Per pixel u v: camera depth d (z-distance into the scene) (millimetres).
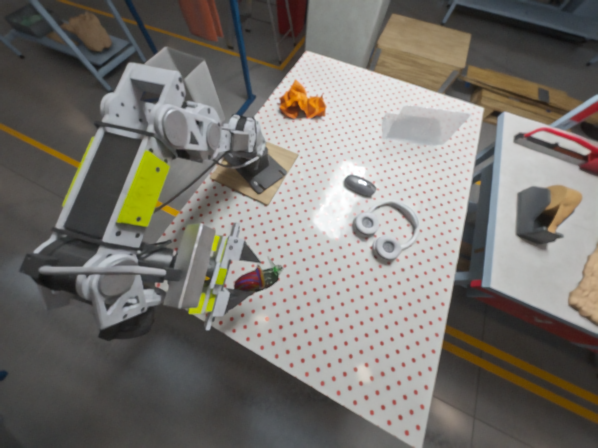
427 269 537
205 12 1183
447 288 519
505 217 675
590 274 588
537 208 617
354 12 1091
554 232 579
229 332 475
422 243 564
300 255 547
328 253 550
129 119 227
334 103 771
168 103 211
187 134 239
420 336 477
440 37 1731
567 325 592
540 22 2161
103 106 203
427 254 553
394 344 470
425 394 435
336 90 799
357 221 554
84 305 217
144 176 200
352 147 690
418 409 425
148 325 279
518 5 2280
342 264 539
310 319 488
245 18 2079
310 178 640
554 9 2350
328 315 492
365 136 710
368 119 741
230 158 642
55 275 173
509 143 799
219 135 311
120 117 216
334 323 485
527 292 584
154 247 270
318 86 806
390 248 536
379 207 605
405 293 513
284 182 633
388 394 434
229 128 462
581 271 609
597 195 714
